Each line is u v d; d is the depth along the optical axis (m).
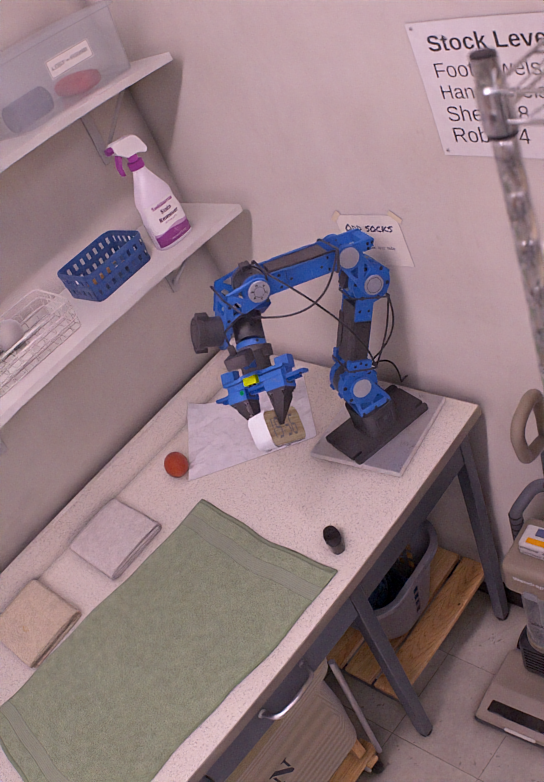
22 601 1.574
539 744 1.721
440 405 1.575
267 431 1.264
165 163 1.698
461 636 2.107
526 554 1.487
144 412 1.828
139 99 1.575
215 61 1.333
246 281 1.271
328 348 1.822
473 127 1.071
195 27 1.293
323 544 1.426
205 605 1.411
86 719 1.294
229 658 1.295
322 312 1.727
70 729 1.287
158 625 1.416
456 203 1.216
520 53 0.917
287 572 1.401
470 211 1.208
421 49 1.022
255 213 1.618
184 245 1.501
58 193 1.515
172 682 1.297
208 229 1.517
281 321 1.876
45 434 1.632
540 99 0.952
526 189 0.575
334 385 1.509
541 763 1.704
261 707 1.278
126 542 1.600
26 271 1.506
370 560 1.367
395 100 1.136
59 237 1.545
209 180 1.637
